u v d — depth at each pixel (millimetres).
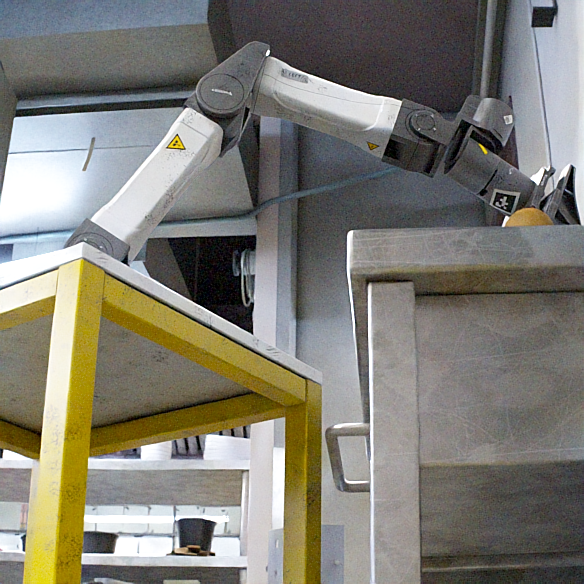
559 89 2185
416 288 927
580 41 1909
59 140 3431
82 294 950
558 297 924
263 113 1410
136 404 1306
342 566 2946
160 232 3980
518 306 924
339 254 4063
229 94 1339
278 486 3493
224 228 3947
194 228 3950
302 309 3985
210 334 1092
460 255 898
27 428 1402
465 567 1261
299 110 1384
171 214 3859
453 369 906
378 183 4173
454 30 3814
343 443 3763
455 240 904
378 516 831
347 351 3902
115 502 4311
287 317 3736
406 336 890
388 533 825
